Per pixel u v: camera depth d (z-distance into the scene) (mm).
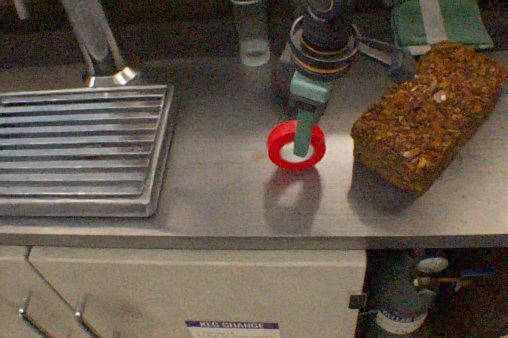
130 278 695
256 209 648
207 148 719
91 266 675
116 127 716
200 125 748
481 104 640
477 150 670
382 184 652
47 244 678
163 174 690
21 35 948
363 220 622
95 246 671
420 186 613
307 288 684
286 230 625
